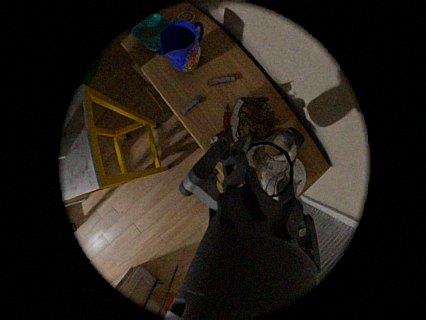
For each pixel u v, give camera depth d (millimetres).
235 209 86
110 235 1291
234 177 119
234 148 137
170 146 1241
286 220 98
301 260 54
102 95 568
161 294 1090
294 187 155
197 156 1238
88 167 452
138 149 1250
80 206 1291
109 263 1306
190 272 62
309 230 121
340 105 275
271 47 338
